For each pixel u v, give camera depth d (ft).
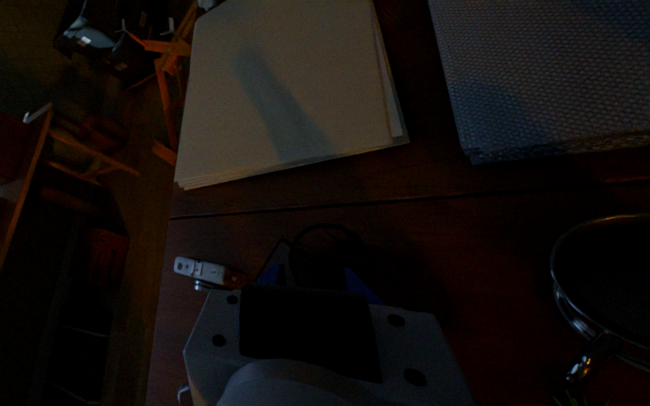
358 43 1.766
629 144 1.019
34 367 6.556
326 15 2.001
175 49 5.106
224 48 2.624
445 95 1.451
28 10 8.518
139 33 7.792
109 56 7.540
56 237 7.527
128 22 7.497
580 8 1.127
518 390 1.003
